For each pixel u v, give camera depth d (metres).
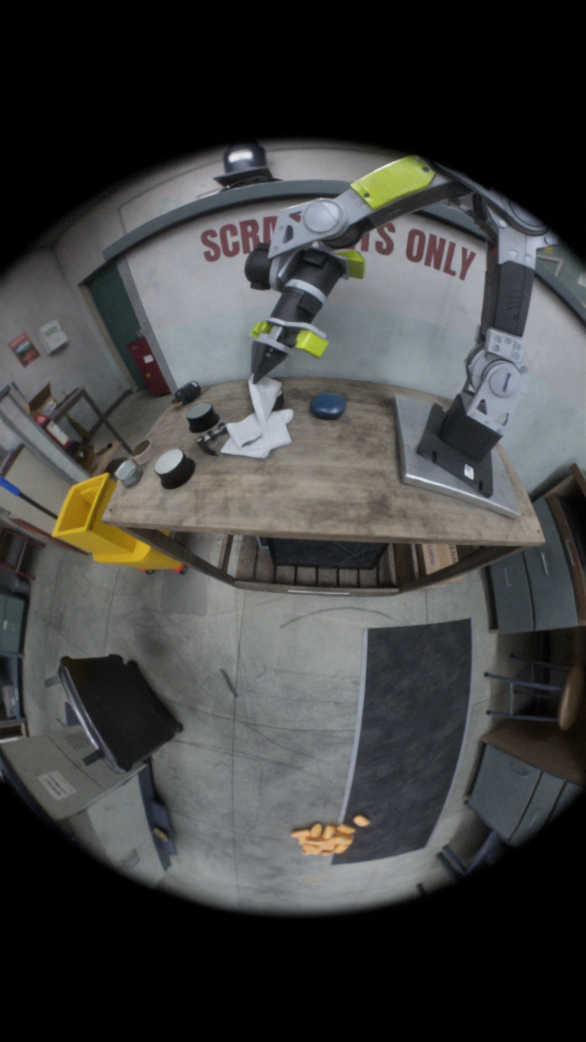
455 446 0.222
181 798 0.350
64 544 0.738
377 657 0.747
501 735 0.364
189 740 0.561
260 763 0.525
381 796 0.378
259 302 0.221
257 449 0.252
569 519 0.350
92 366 1.363
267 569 0.892
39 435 0.454
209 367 0.344
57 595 0.860
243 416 0.304
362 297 0.199
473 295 0.122
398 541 0.212
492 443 0.177
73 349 0.951
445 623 0.778
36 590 0.858
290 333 0.189
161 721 0.485
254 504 0.225
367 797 0.387
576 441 0.241
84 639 0.746
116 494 0.249
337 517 0.214
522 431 0.336
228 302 0.215
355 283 0.177
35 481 0.505
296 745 0.576
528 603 0.498
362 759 0.515
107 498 0.487
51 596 0.850
